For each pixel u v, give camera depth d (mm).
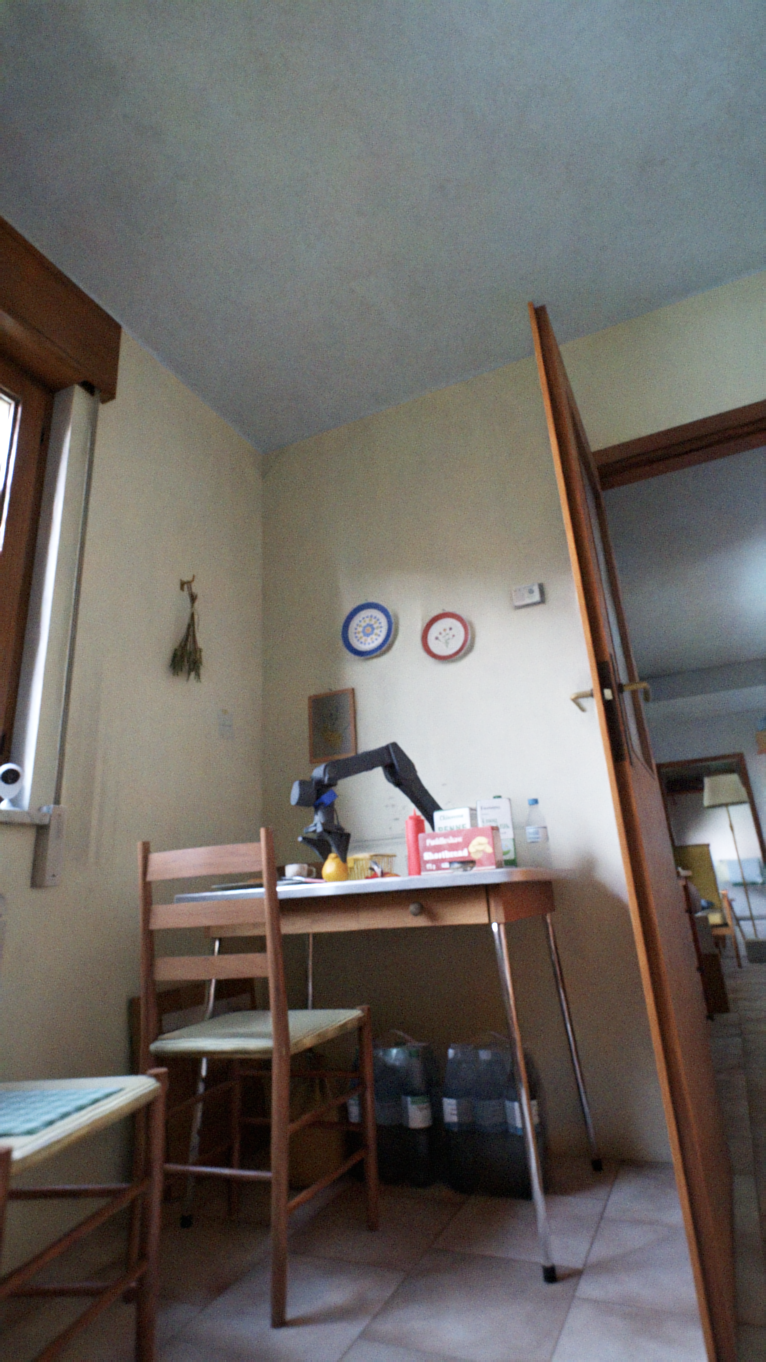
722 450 2374
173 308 2427
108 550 2196
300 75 1770
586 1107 1845
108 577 2173
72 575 2041
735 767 11324
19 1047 1614
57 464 2126
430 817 2096
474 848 1706
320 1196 1766
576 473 1582
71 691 1954
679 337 2486
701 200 2172
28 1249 1542
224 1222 1658
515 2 1654
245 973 1448
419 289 2420
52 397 2227
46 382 2197
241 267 2290
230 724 2594
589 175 2071
